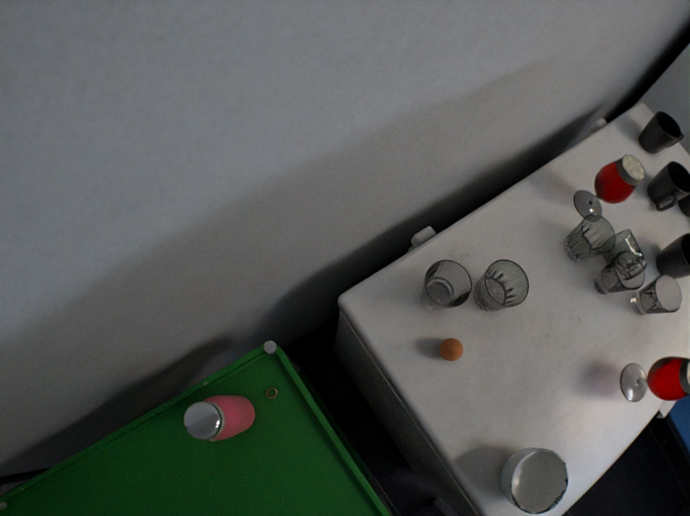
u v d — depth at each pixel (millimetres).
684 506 1257
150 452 654
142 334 580
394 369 677
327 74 328
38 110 193
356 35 301
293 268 736
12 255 272
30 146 209
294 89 323
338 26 282
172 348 722
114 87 217
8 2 130
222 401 541
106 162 266
